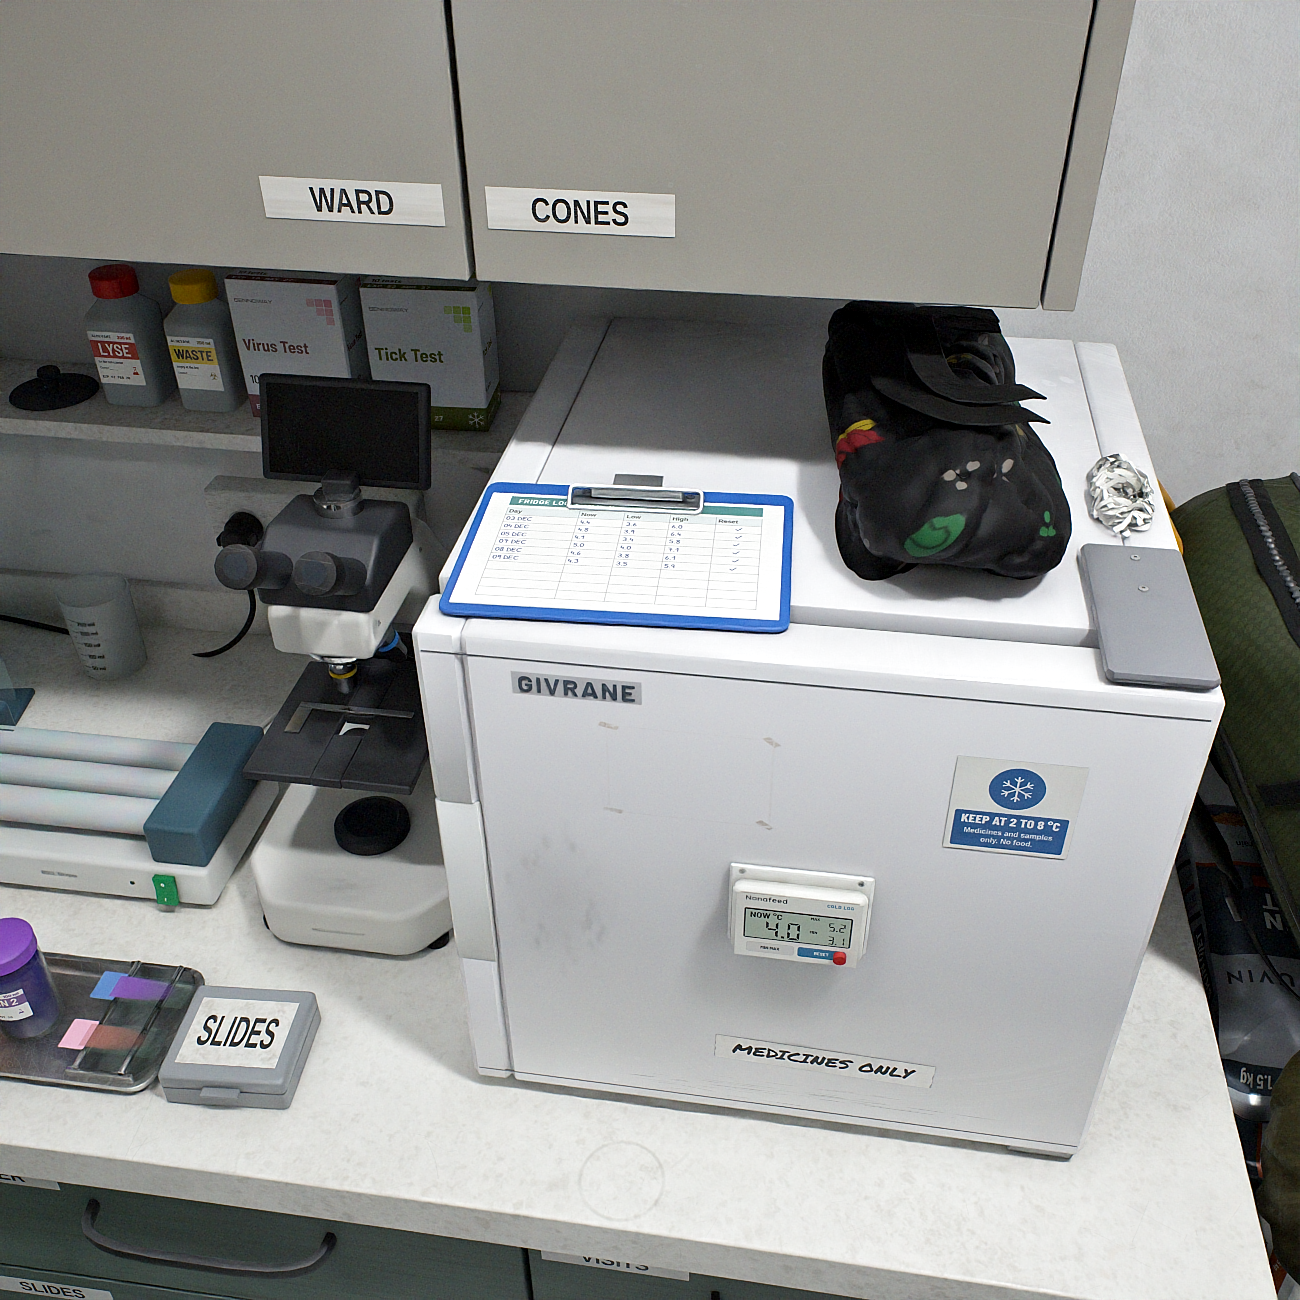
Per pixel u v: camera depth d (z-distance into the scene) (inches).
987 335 35.17
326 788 45.91
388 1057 39.49
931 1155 36.76
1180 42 38.76
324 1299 41.73
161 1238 40.97
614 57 27.43
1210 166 40.61
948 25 26.12
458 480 51.54
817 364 39.72
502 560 30.59
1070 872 29.91
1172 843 28.94
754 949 32.10
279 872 42.67
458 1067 39.19
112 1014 40.82
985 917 31.19
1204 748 27.29
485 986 35.70
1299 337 43.27
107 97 29.63
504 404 47.86
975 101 26.86
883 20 26.24
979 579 30.10
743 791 30.00
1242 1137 43.58
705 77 27.38
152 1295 43.36
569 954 34.37
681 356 40.27
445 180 29.52
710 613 28.80
